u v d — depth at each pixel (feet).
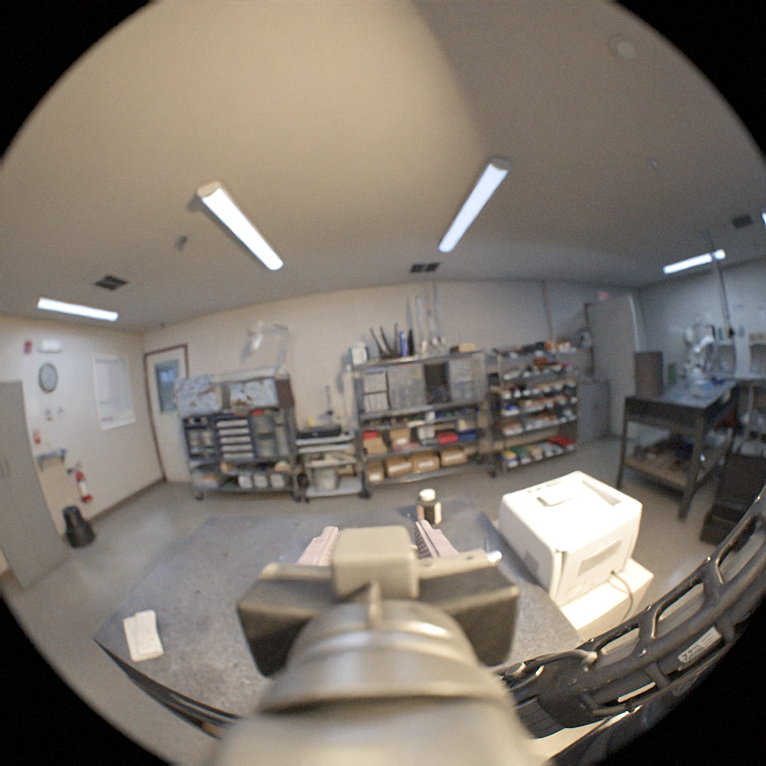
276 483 9.599
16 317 2.618
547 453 9.649
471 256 8.657
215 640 1.160
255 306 11.192
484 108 2.350
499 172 3.634
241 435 9.722
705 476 3.276
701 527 2.611
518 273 10.742
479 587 0.263
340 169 3.765
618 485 6.168
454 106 2.383
